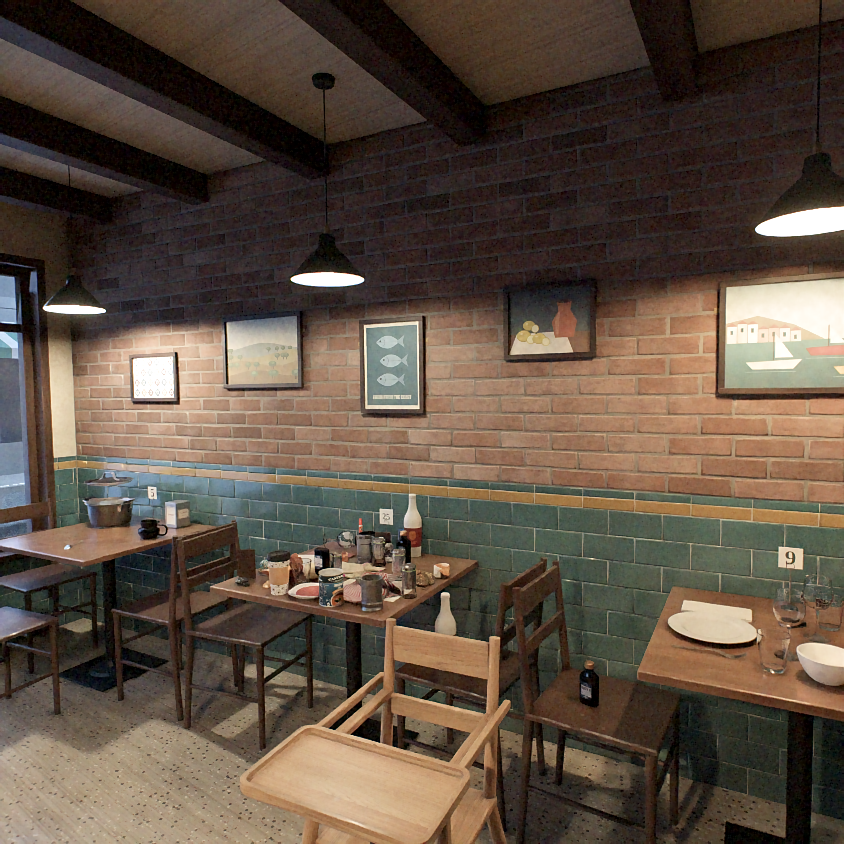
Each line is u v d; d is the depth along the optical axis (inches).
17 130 99.59
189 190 129.82
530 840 81.70
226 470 136.42
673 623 76.41
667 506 93.14
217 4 75.17
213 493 138.69
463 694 85.00
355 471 120.04
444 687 86.63
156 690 124.10
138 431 149.73
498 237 103.61
